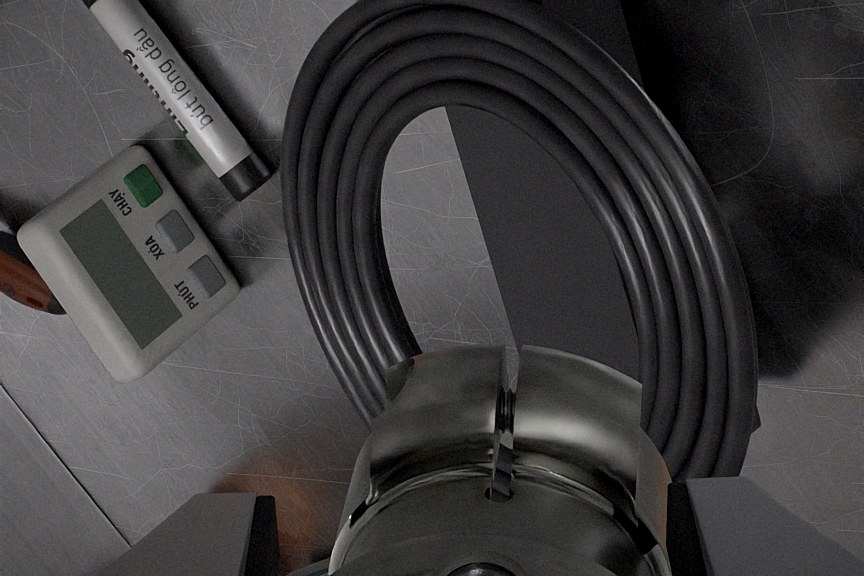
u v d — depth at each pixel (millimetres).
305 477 824
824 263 582
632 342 564
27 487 936
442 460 199
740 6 547
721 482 198
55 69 768
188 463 877
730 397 529
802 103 553
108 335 728
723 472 540
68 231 724
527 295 585
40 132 800
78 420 918
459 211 669
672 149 511
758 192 583
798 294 596
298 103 600
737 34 554
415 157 667
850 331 591
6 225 859
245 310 781
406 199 683
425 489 199
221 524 192
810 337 603
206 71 710
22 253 834
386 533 196
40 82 780
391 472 201
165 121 743
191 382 836
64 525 941
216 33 695
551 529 191
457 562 181
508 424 203
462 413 198
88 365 883
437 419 198
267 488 848
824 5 529
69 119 781
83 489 954
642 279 535
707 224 512
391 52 565
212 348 811
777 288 600
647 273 531
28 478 938
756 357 530
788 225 583
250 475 850
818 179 565
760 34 549
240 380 812
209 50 702
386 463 200
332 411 784
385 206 692
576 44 518
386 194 688
